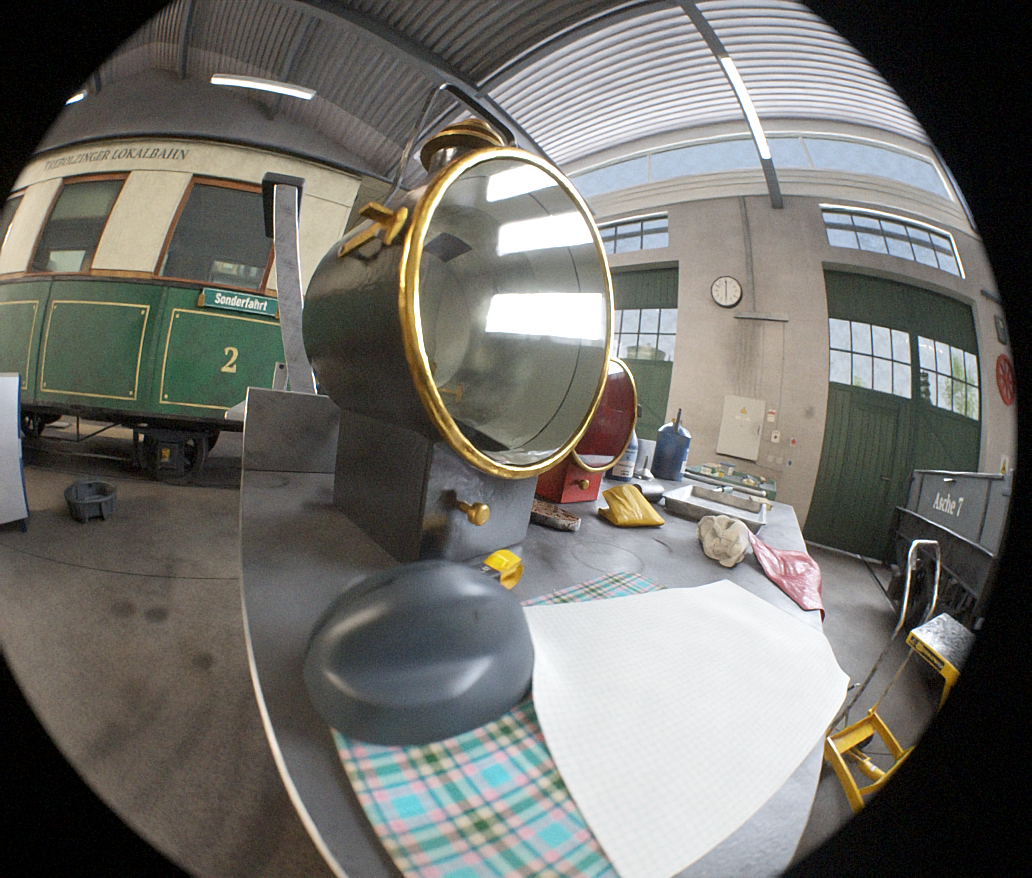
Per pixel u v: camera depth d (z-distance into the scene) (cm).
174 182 106.1
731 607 22.6
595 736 10.3
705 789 5.6
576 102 383.4
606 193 550.6
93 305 90.9
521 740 10.2
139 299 117.7
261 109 373.2
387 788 6.7
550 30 199.4
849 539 234.6
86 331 91.2
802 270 280.0
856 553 220.1
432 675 10.2
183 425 180.5
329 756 7.7
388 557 27.1
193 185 119.6
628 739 9.9
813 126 168.3
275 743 7.3
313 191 178.1
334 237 199.1
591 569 30.9
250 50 190.4
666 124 392.5
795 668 11.9
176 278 132.6
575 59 263.4
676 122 375.3
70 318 77.4
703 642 17.3
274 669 11.4
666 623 20.3
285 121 426.3
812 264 264.7
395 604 9.8
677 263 453.7
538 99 383.4
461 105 362.2
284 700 9.8
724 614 20.8
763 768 5.4
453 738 10.0
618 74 278.7
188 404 157.2
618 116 403.7
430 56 278.5
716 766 6.7
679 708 11.4
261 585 17.8
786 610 20.6
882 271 167.8
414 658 10.3
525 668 13.0
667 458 106.1
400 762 8.2
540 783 7.8
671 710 11.4
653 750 8.9
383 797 6.2
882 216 135.0
